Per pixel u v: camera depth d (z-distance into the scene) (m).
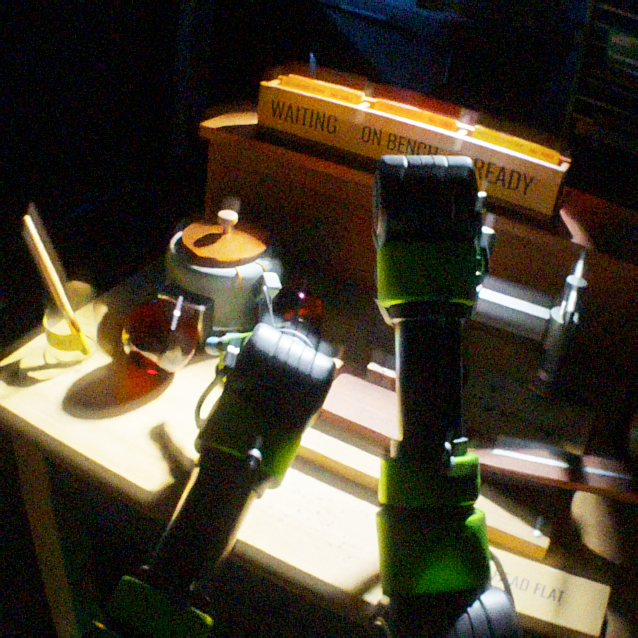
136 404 0.872
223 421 0.574
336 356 0.964
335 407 0.855
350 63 2.603
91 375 0.905
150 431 0.838
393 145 1.015
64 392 0.872
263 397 0.593
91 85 2.957
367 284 1.137
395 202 0.560
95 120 3.070
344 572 0.707
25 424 0.829
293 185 1.119
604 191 2.772
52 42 2.646
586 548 0.756
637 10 2.355
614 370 1.004
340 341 0.992
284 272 1.156
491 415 0.900
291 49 4.624
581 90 2.616
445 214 0.562
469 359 1.023
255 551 0.725
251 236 1.001
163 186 3.453
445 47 2.286
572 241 0.925
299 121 1.065
